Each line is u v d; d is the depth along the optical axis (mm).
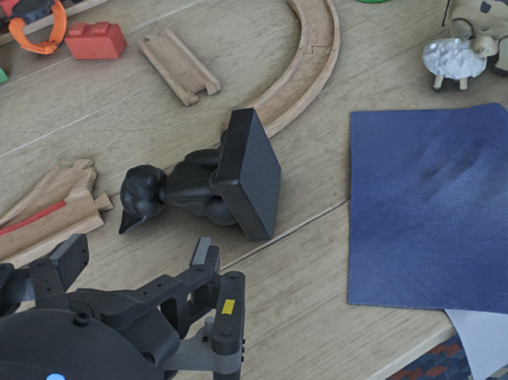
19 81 608
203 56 580
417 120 460
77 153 506
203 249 278
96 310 219
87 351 161
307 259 386
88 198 455
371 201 408
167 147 491
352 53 541
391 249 378
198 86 535
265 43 578
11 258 417
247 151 360
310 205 419
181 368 204
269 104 499
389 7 586
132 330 205
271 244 400
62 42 644
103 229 437
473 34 481
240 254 399
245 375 337
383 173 422
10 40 673
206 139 490
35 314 170
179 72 556
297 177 441
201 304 255
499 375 814
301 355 339
